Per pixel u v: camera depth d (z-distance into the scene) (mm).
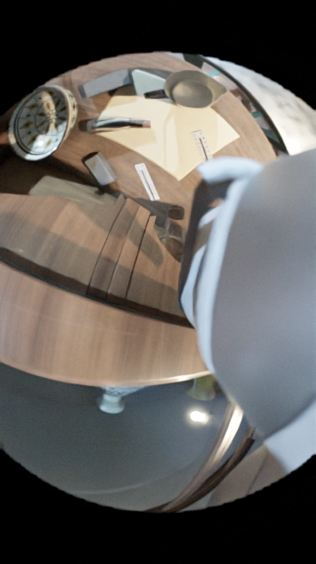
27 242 52
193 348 90
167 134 197
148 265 105
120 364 57
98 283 78
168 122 166
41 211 57
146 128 185
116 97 94
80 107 97
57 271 63
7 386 118
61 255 66
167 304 111
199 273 50
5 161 119
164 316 107
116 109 128
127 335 62
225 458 144
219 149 208
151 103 119
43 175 242
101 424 181
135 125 164
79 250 73
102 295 79
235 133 153
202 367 94
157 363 69
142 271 100
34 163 210
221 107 101
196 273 53
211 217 54
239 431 186
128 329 63
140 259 101
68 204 70
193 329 93
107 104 110
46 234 60
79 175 314
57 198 64
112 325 58
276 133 114
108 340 56
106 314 57
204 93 76
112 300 82
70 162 261
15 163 156
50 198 61
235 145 183
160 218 480
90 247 78
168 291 113
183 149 231
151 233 112
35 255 55
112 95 86
